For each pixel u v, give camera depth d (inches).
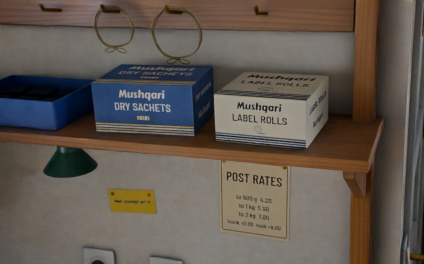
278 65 54.33
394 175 54.13
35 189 66.64
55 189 65.84
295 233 58.74
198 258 62.94
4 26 61.70
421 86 91.03
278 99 46.14
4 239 70.04
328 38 52.31
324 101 50.59
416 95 55.64
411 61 54.08
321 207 57.12
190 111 49.48
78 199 65.32
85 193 64.82
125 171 62.50
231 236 60.99
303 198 57.40
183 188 61.03
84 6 57.49
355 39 49.71
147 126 50.81
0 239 70.21
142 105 50.34
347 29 50.83
